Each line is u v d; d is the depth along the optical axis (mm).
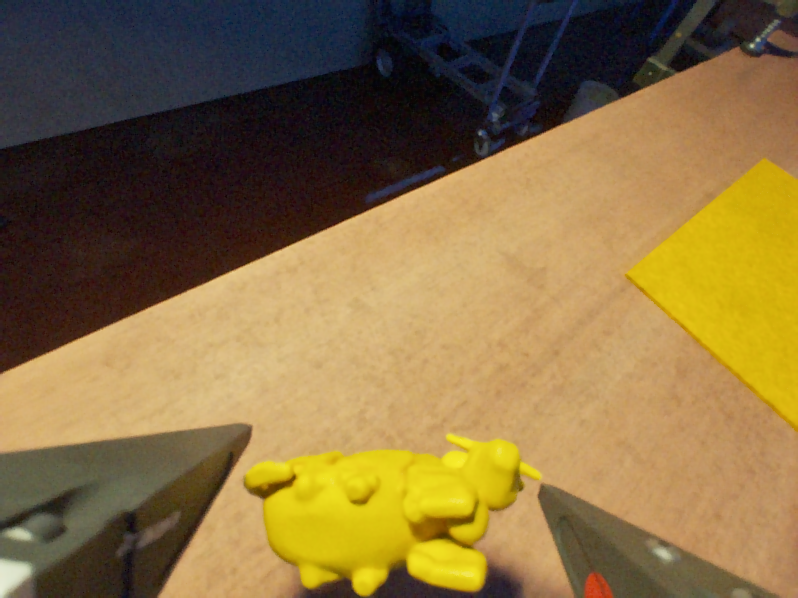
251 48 1808
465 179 274
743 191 322
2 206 1375
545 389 196
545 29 3038
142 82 1634
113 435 153
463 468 94
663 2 3910
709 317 238
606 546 74
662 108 385
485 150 1941
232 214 1530
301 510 84
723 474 188
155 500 56
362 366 186
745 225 297
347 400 176
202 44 1665
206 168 1639
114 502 54
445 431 176
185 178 1589
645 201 297
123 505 50
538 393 194
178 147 1677
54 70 1424
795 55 540
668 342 226
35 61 1373
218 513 145
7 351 1122
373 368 187
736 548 170
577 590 80
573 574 83
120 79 1576
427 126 2072
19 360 1115
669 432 195
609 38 3161
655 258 259
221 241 1453
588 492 172
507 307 220
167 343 176
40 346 1145
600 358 212
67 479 54
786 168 362
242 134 1791
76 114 1574
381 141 1937
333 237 226
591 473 177
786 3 463
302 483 84
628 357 215
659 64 596
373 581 79
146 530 54
